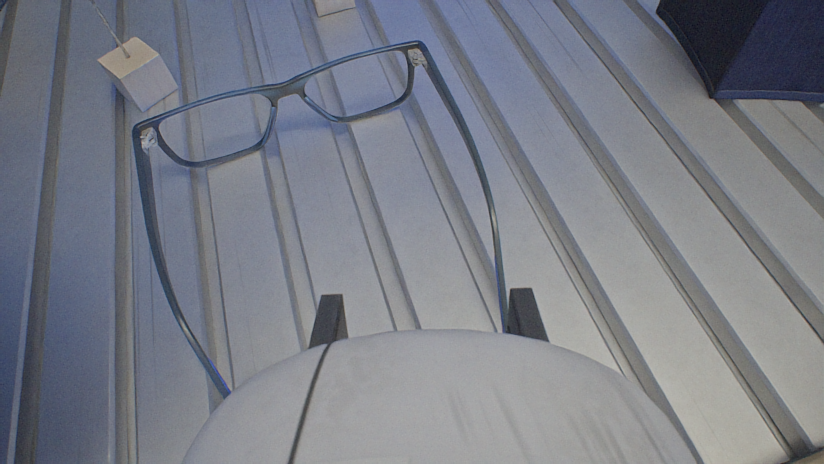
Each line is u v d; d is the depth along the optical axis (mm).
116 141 287
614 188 258
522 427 56
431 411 57
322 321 95
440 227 239
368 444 54
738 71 253
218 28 331
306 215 248
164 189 263
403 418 56
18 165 279
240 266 235
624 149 255
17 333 225
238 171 265
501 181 250
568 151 257
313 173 261
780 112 261
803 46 238
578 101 275
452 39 316
